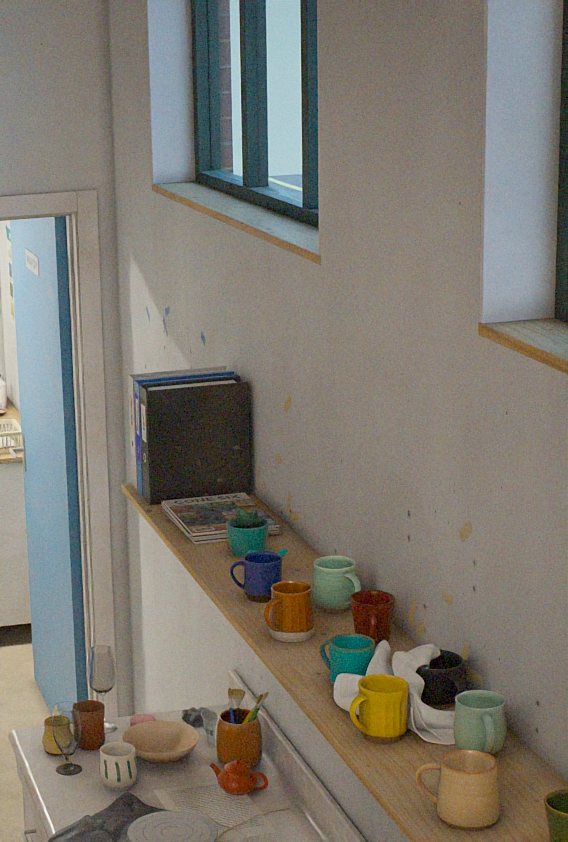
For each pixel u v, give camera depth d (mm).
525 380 2772
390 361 3350
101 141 5601
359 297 3486
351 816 3840
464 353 2999
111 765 4227
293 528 4066
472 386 2979
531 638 2839
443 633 3211
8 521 7436
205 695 5062
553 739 2792
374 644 3134
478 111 2853
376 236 3362
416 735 2950
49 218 5854
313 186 4147
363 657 3118
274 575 3589
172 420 4266
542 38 2809
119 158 5529
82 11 5489
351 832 3786
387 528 3450
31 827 4573
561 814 2482
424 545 3264
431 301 3122
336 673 3142
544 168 2865
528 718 2879
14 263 6696
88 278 5693
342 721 3021
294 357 3939
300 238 3938
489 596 2990
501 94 2822
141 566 5770
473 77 2860
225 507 4178
